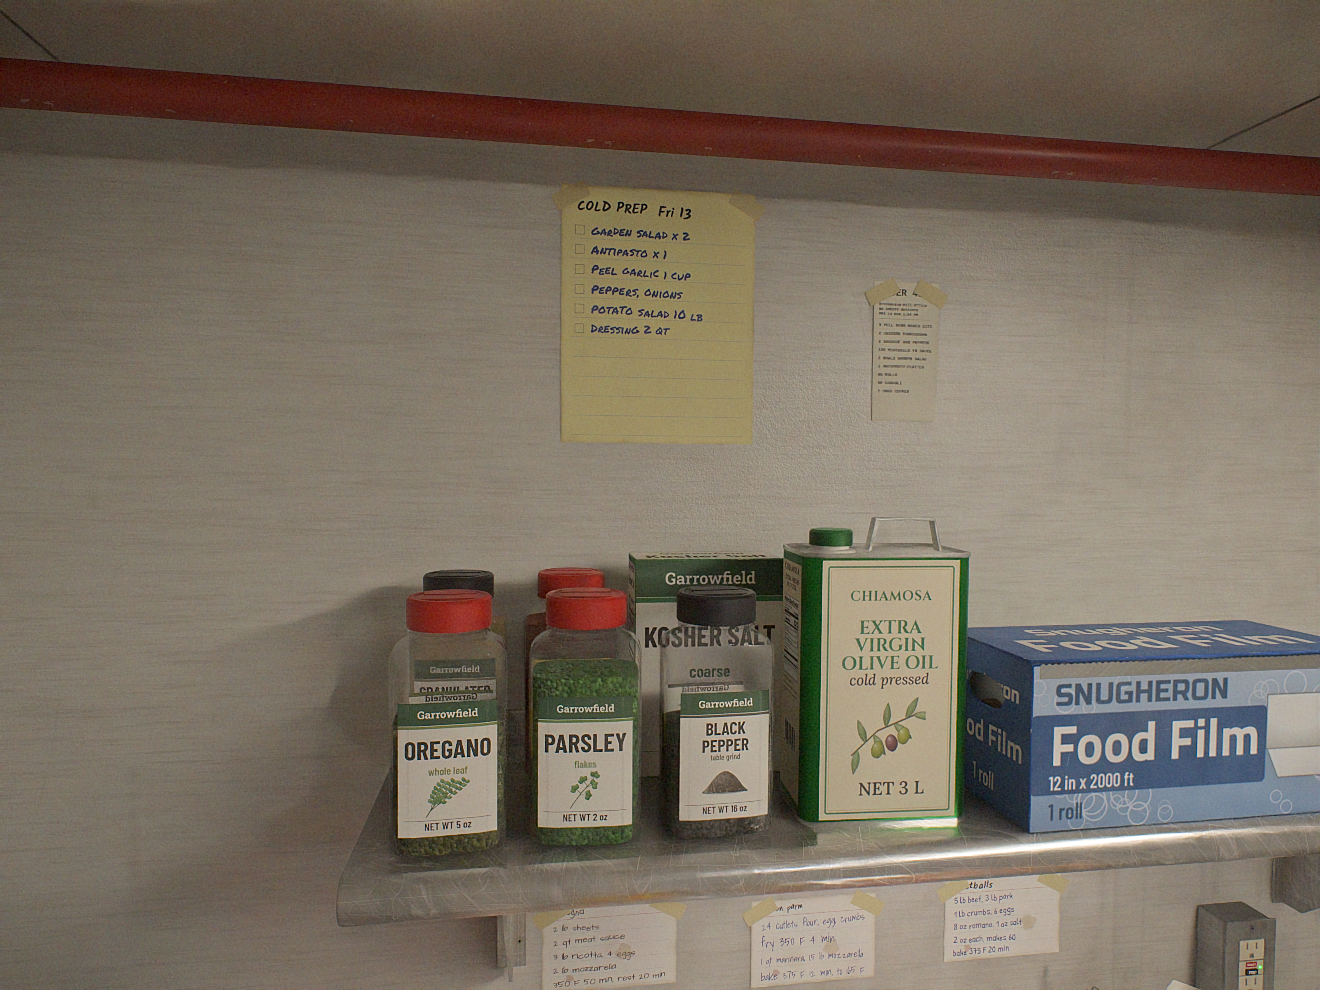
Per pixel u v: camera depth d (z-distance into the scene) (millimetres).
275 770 883
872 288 963
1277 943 1087
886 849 681
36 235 827
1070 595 1020
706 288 933
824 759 712
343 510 883
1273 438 1056
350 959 903
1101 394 1016
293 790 887
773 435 953
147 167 840
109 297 839
